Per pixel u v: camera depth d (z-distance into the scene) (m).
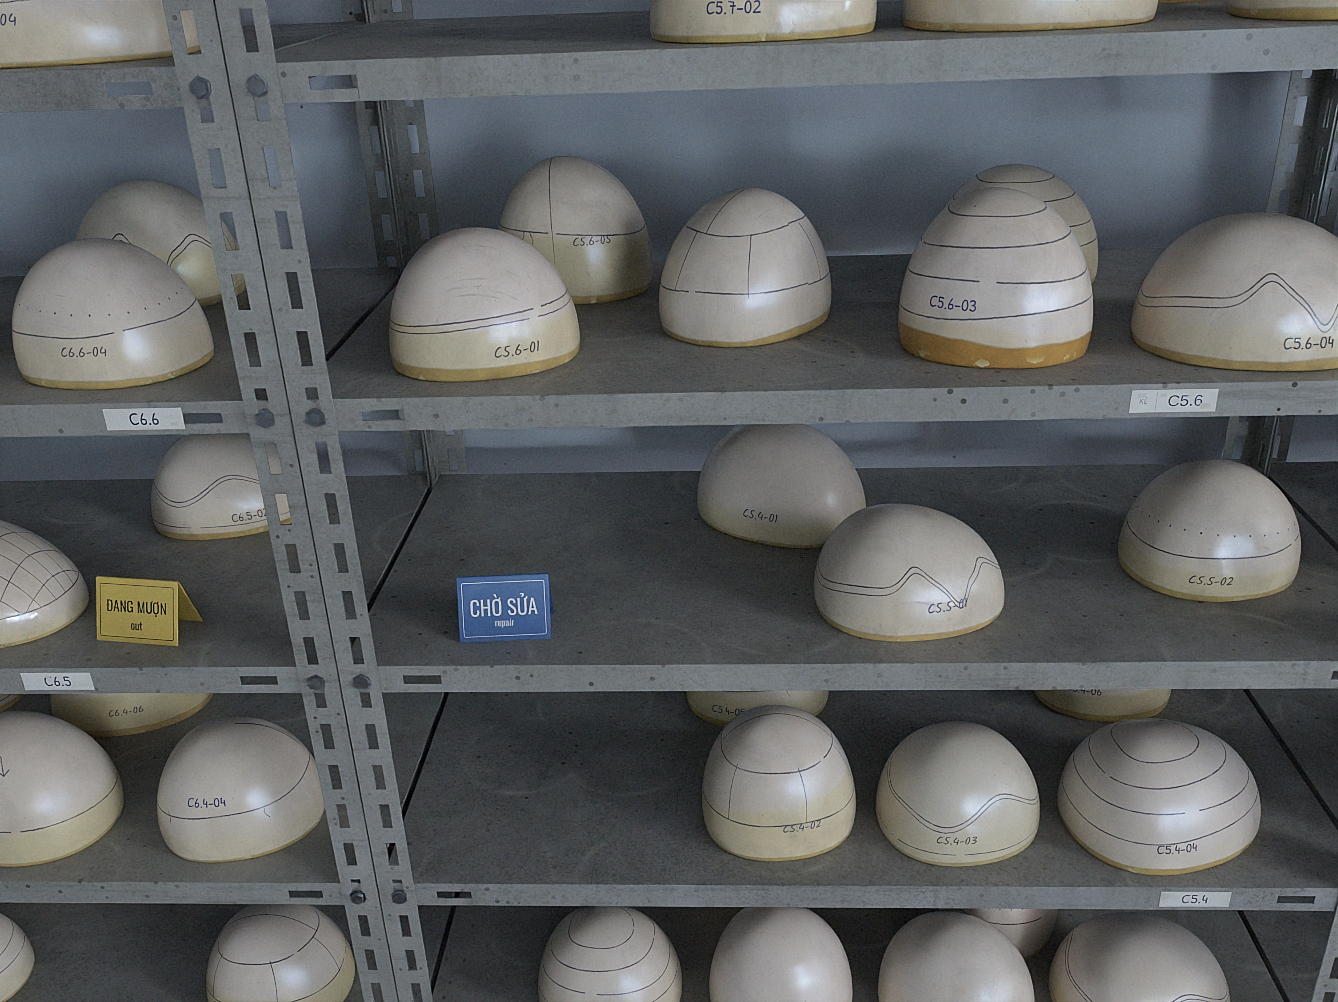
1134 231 1.482
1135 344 1.082
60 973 1.531
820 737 1.276
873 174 1.467
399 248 1.392
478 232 1.065
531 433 1.638
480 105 1.453
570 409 1.025
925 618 1.142
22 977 1.509
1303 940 1.504
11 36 0.938
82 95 0.930
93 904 1.639
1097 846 1.255
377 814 1.226
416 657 1.162
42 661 1.180
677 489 1.484
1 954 1.485
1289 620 1.163
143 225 1.267
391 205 1.365
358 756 1.195
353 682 1.156
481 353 1.046
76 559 1.374
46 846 1.306
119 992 1.499
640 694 1.565
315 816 1.346
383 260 1.433
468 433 1.642
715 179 1.478
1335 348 0.995
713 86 0.906
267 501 1.075
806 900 1.253
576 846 1.311
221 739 1.303
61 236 1.548
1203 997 1.346
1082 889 1.230
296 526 1.085
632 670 1.139
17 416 1.052
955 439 1.613
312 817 1.341
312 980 1.429
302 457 1.054
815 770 1.256
